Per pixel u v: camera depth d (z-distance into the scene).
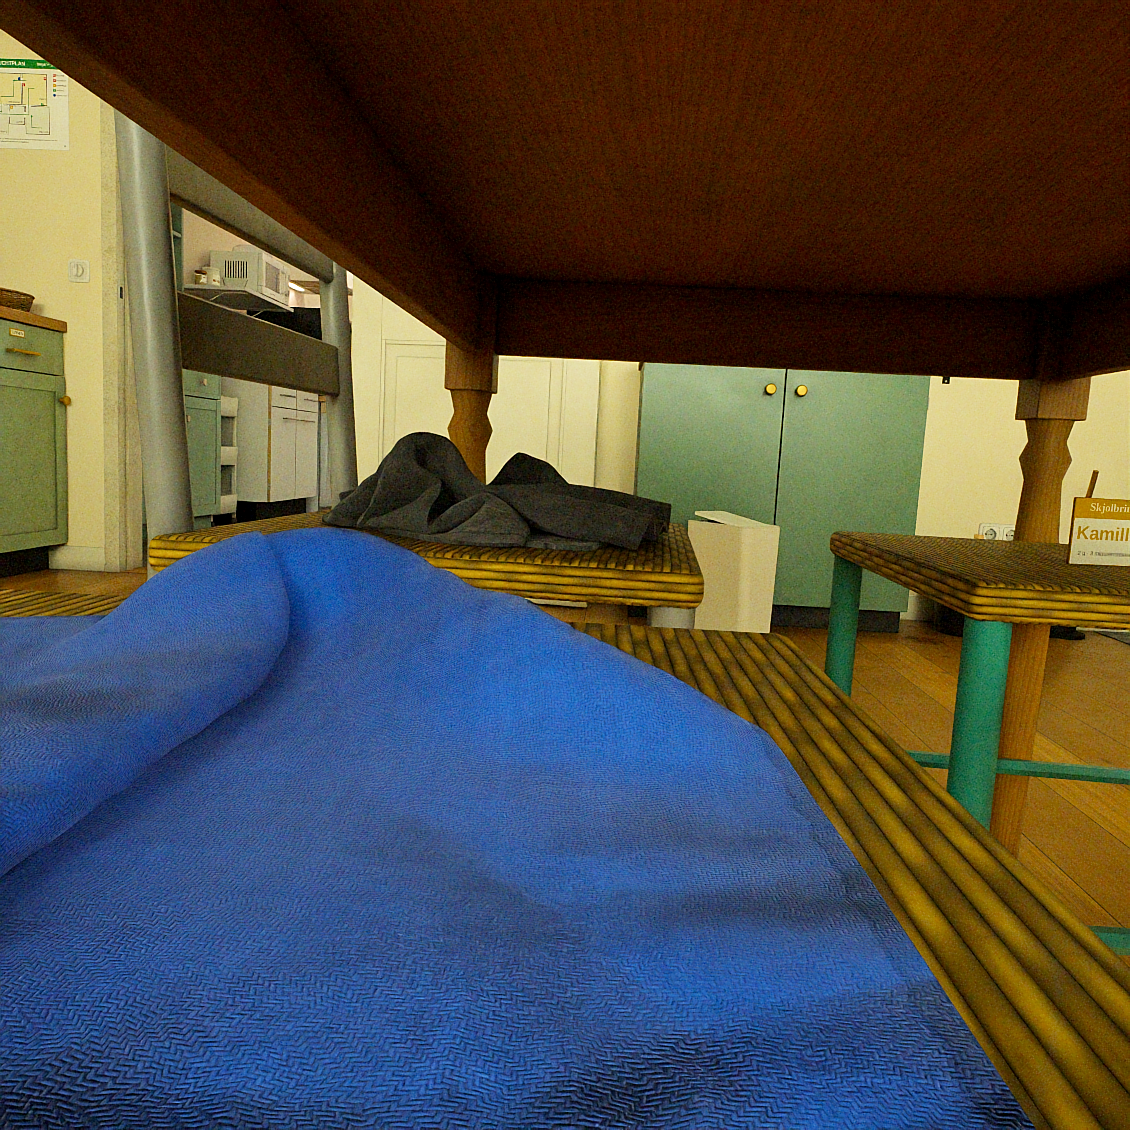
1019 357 1.000
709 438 2.721
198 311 0.657
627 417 3.072
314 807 0.163
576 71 0.460
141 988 0.107
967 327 0.999
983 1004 0.115
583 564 0.568
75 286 3.118
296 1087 0.092
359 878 0.137
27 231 3.104
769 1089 0.095
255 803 0.163
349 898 0.131
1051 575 0.636
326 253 0.530
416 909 0.129
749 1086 0.096
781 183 0.624
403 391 2.997
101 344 3.137
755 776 0.185
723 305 1.010
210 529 0.648
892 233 0.740
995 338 0.999
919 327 1.002
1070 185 0.596
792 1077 0.097
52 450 3.106
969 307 0.996
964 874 0.152
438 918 0.127
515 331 1.026
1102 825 1.334
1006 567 0.676
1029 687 1.029
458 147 0.585
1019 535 1.027
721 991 0.113
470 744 0.196
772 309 1.008
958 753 0.598
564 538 0.678
